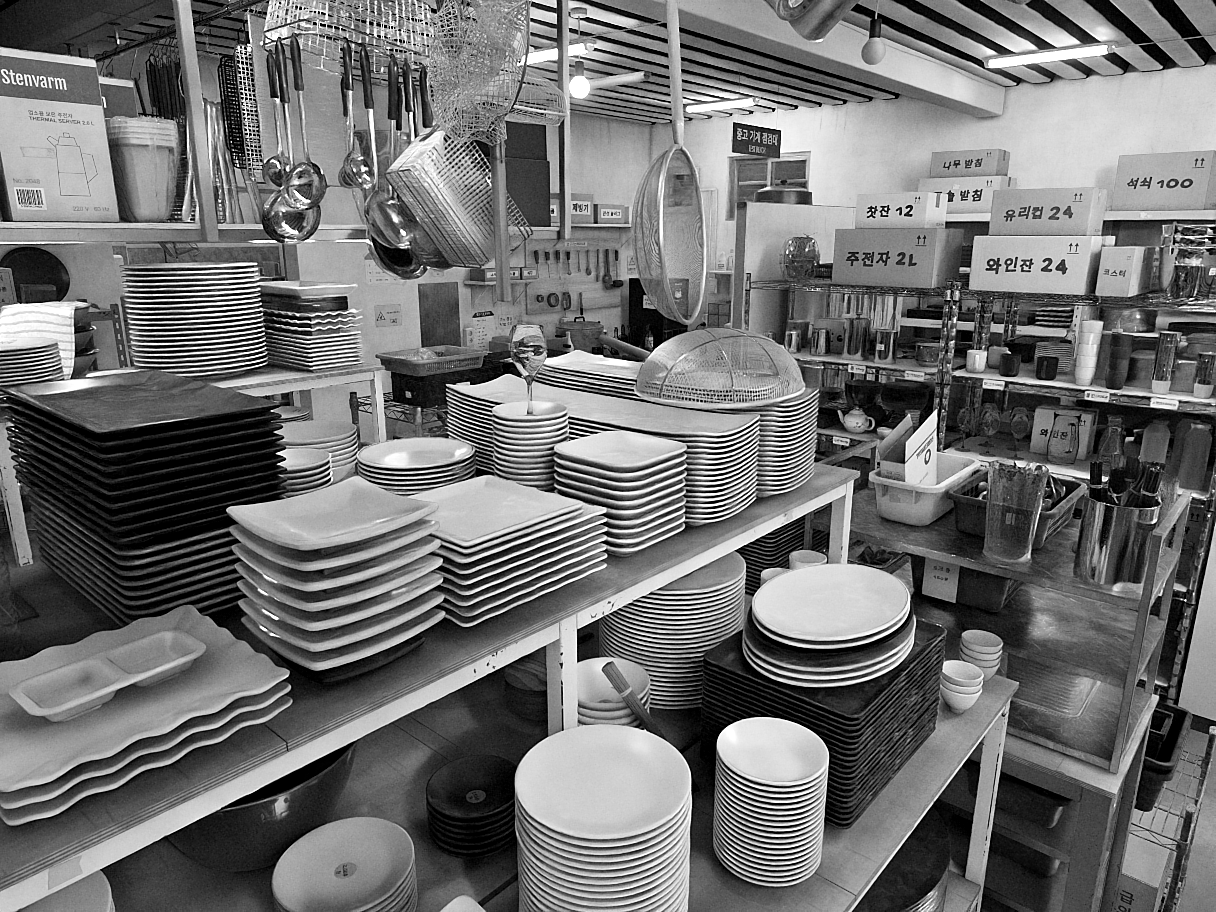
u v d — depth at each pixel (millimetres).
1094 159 5001
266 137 2170
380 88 5143
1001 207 3321
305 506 902
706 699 1245
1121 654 1625
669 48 1468
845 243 3741
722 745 1050
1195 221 4736
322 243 5035
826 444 5150
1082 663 1591
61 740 694
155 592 969
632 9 2794
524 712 1377
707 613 1358
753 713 1175
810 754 1047
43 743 689
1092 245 3126
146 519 938
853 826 1148
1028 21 3621
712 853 1098
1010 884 1813
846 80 5100
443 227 1932
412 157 1867
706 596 1348
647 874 843
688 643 1377
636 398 1555
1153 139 4790
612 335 7192
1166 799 2787
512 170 2740
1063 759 1620
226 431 972
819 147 6130
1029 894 1786
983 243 3375
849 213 4845
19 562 2015
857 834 1133
